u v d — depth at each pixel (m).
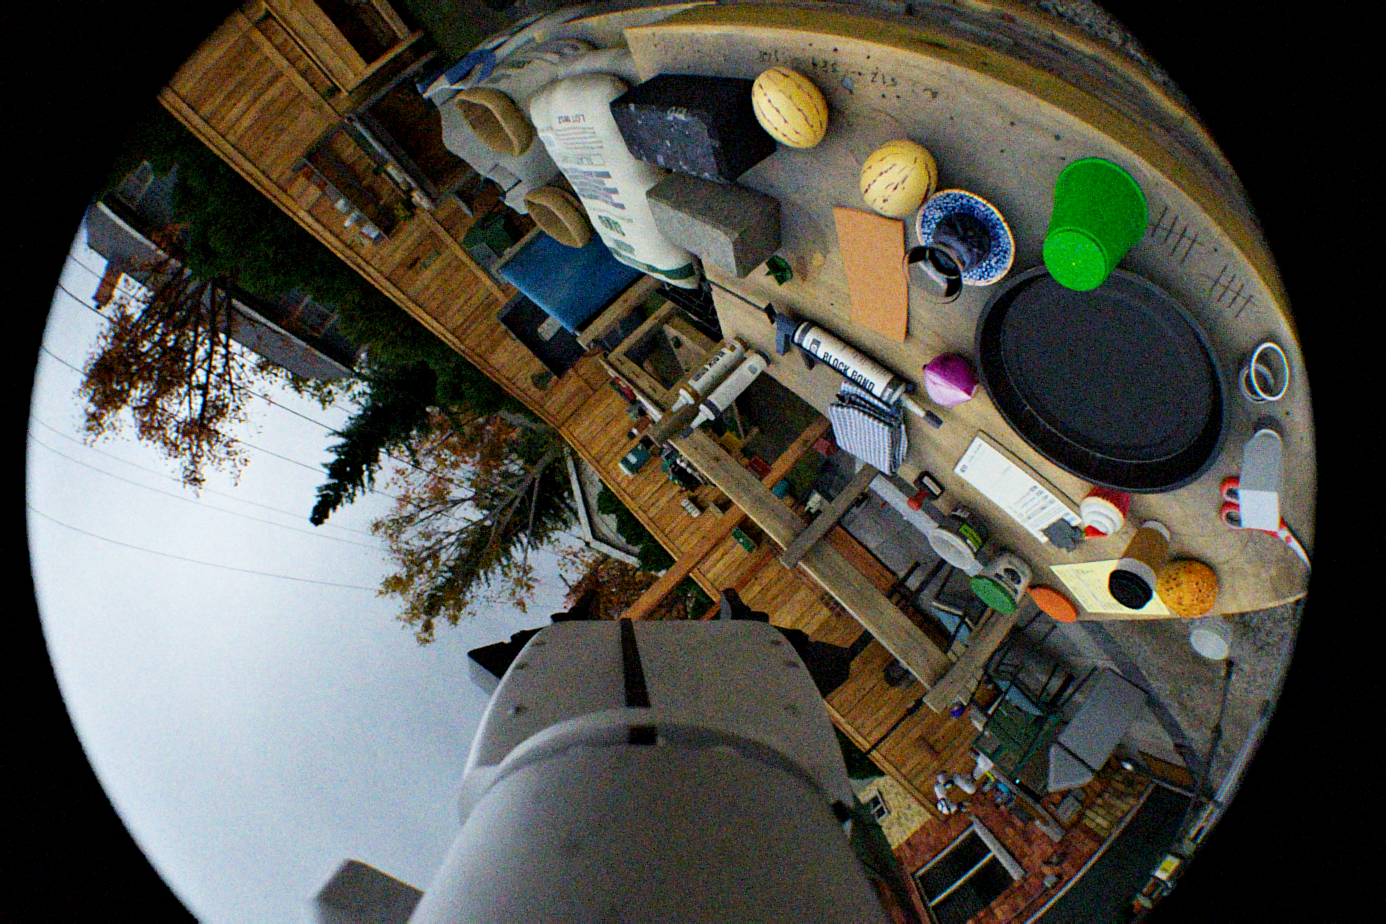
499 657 0.147
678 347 3.320
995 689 4.122
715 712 0.083
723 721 0.064
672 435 1.210
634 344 3.067
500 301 4.610
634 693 0.075
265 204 2.404
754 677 0.103
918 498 0.748
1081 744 1.448
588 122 0.596
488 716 0.084
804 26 0.259
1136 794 1.509
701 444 1.176
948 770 3.896
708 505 5.903
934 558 3.050
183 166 1.467
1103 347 0.258
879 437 0.696
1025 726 1.841
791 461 2.356
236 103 1.194
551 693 0.093
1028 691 1.969
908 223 0.362
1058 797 2.118
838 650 0.154
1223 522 0.191
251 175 1.751
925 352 0.510
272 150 1.757
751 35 0.275
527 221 4.064
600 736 0.060
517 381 5.707
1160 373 0.211
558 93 0.577
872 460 0.779
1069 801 2.010
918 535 3.000
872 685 4.564
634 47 0.379
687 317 3.325
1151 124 0.129
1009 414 0.419
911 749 4.147
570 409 6.949
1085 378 0.301
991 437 0.513
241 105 1.247
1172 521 0.274
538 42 0.804
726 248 0.528
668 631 0.140
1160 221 0.132
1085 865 1.444
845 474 3.373
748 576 5.333
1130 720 1.281
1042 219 0.230
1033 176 0.207
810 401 0.972
